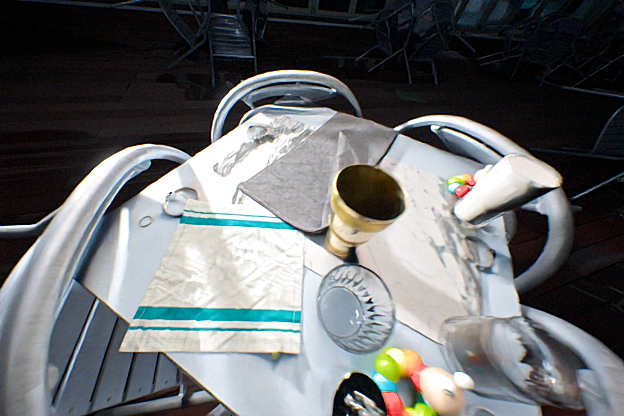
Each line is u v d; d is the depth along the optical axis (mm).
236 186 405
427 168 516
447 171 518
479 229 407
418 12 2574
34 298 175
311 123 592
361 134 571
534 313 308
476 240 384
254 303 277
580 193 1576
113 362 440
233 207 371
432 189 464
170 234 328
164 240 321
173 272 291
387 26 2620
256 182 413
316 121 602
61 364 375
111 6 1827
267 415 213
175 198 373
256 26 2436
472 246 376
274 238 340
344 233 250
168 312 260
